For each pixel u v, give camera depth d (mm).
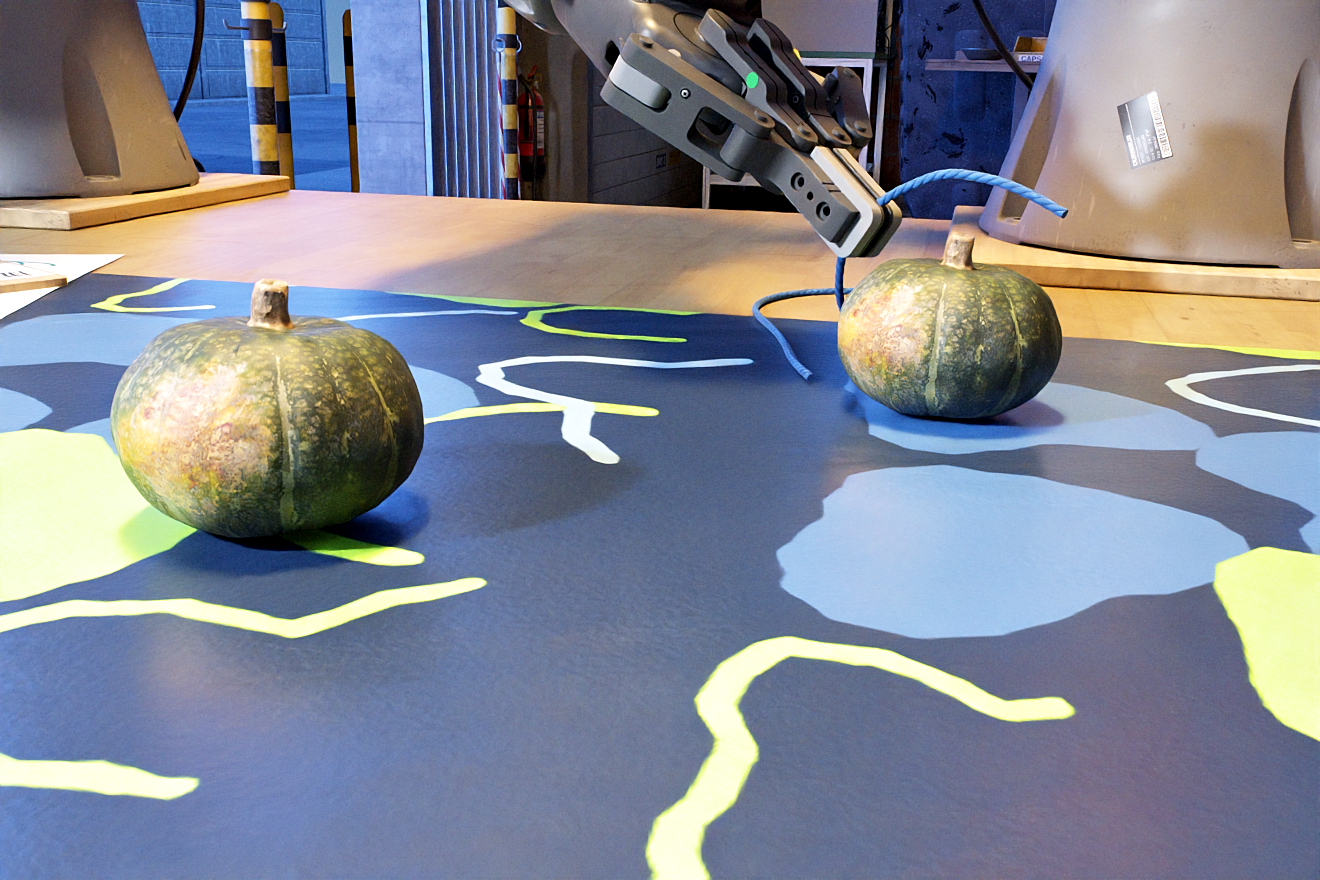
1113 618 275
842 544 314
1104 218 707
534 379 467
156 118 952
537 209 990
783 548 311
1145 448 397
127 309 578
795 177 456
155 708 230
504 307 600
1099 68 718
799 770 214
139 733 221
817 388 462
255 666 246
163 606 272
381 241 807
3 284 607
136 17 954
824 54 6860
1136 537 323
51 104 881
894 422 420
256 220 894
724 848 192
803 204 452
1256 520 337
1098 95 717
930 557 307
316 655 251
